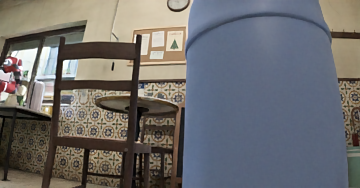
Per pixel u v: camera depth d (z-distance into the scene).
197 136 0.488
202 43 0.537
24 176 2.049
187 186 0.495
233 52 0.459
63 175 2.316
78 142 0.780
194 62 0.559
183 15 2.609
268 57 0.422
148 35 2.602
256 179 0.369
